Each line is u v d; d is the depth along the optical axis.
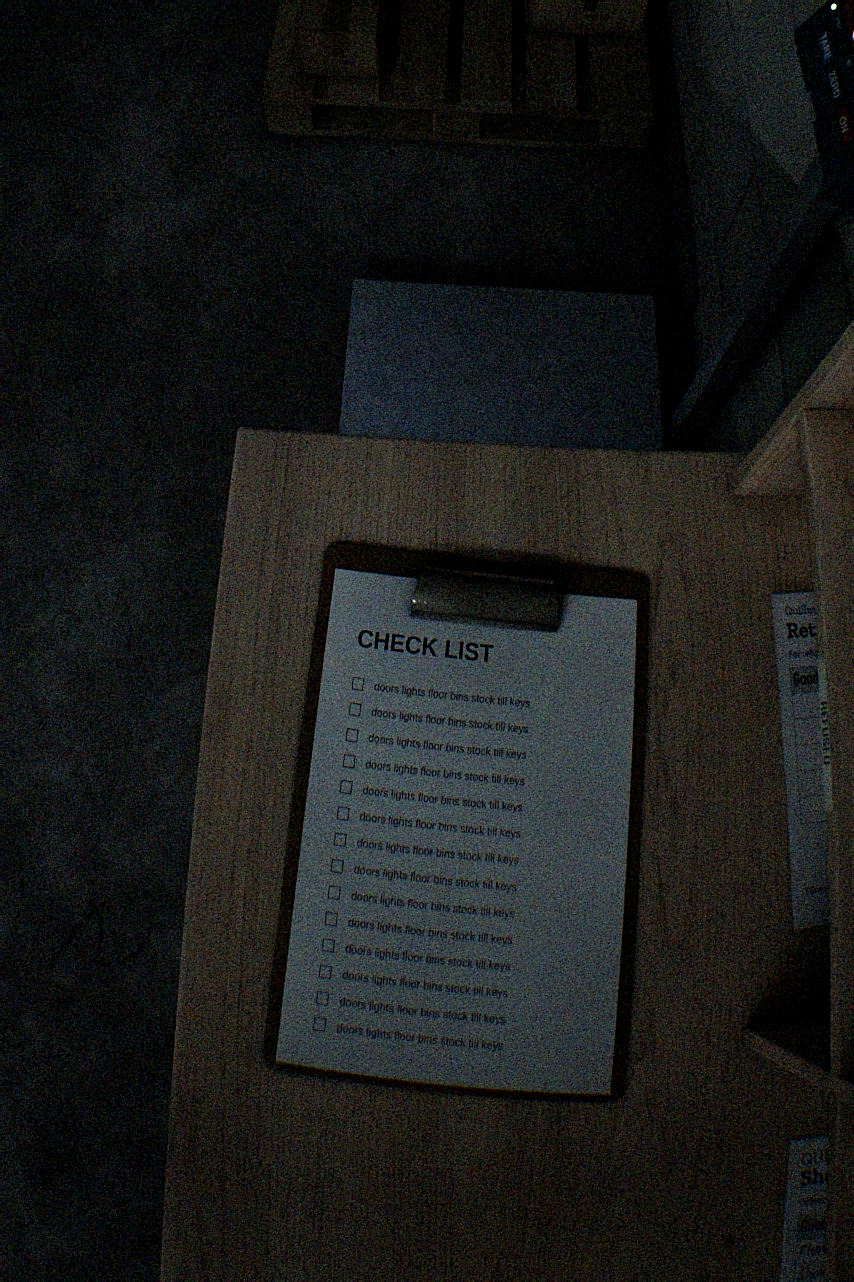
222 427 1.643
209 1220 0.423
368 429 1.556
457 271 1.795
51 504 1.567
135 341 1.717
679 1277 0.406
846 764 0.426
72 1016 1.177
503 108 1.837
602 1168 0.443
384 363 1.612
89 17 2.100
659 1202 0.431
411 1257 0.417
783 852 0.534
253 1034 0.482
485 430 1.558
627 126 1.857
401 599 0.610
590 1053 0.475
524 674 0.588
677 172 1.825
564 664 0.591
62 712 1.402
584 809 0.547
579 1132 0.455
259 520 0.638
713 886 0.526
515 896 0.522
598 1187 0.437
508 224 1.845
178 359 1.702
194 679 1.439
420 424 1.561
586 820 0.544
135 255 1.803
